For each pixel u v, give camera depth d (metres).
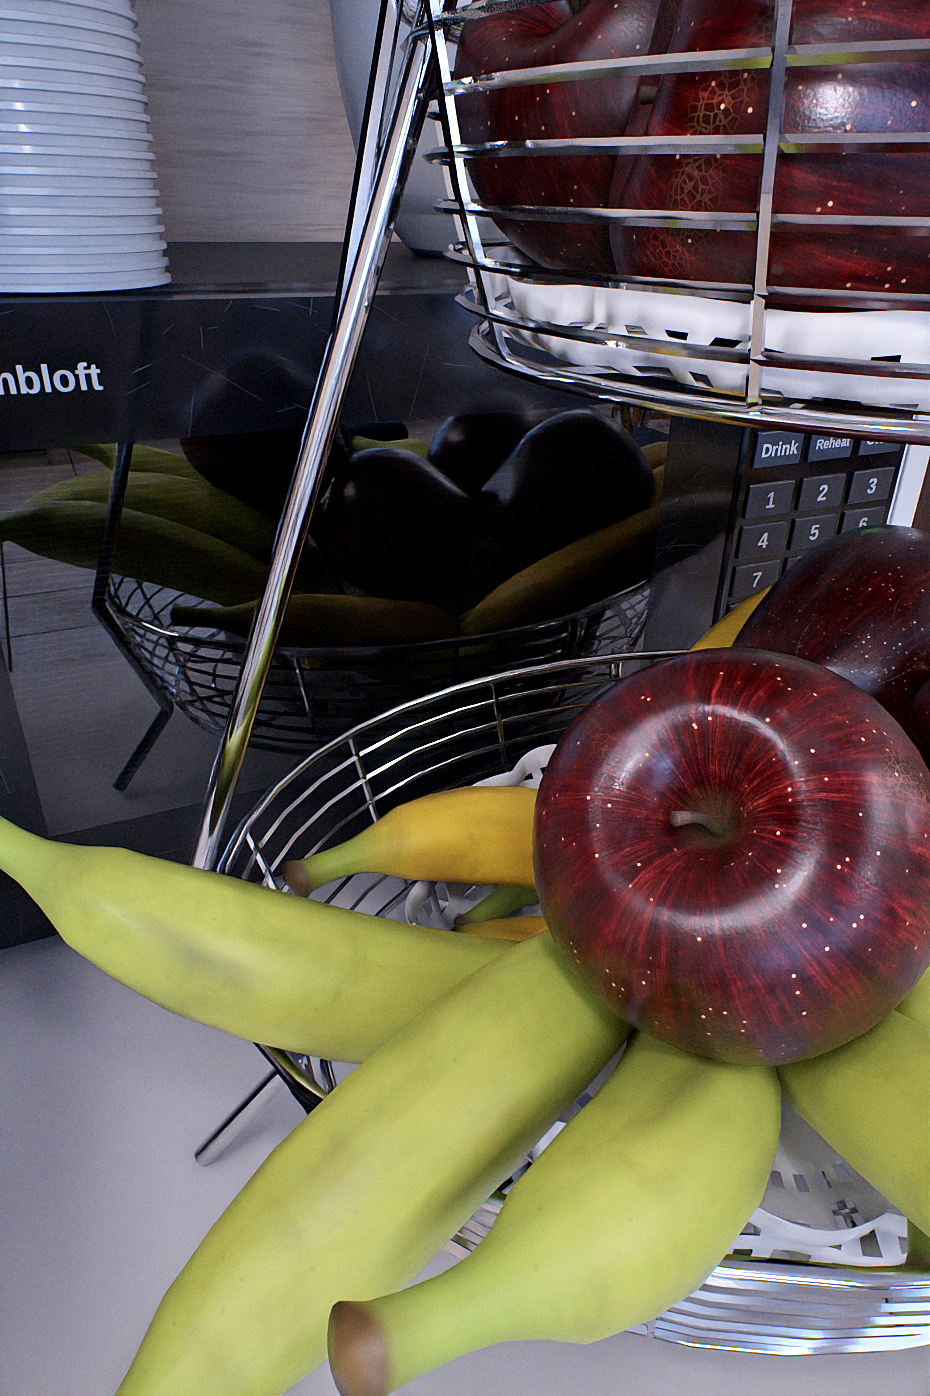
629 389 0.164
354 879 0.436
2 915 0.367
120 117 0.282
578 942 0.176
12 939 0.374
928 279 0.142
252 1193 0.160
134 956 0.202
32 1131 0.318
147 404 0.306
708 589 0.449
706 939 0.160
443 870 0.305
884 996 0.165
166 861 0.218
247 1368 0.143
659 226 0.141
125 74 0.281
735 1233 0.161
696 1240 0.150
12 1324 0.265
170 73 0.537
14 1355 0.258
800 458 0.436
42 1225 0.290
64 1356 0.258
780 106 0.122
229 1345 0.144
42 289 0.284
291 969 0.205
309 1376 0.255
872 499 0.466
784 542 0.456
